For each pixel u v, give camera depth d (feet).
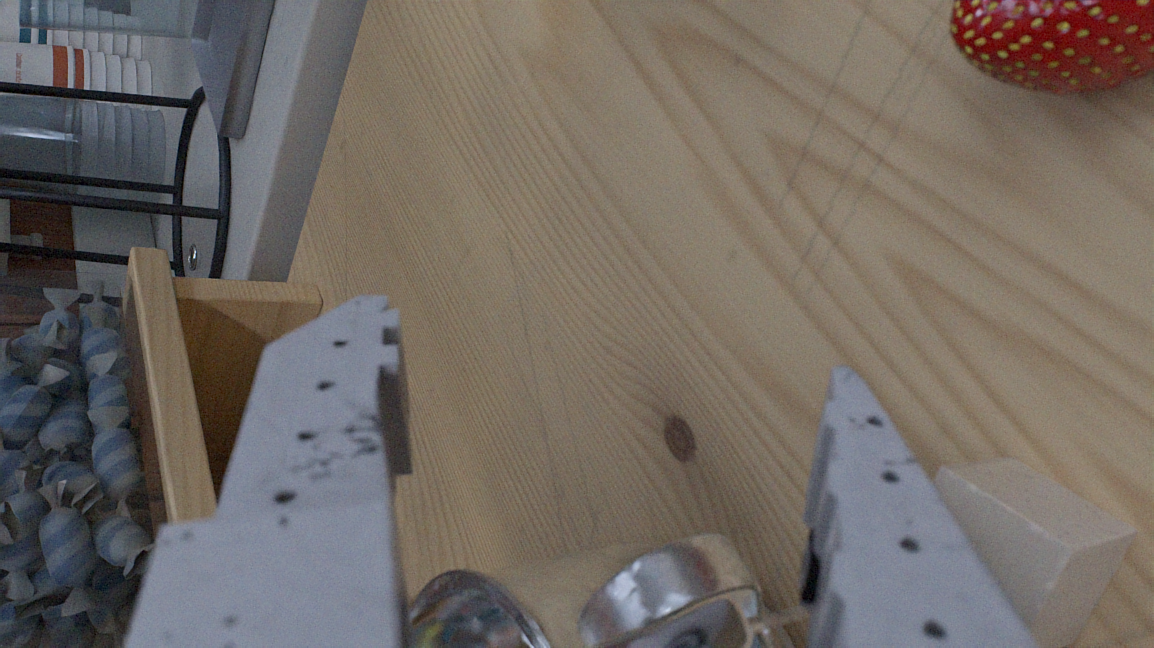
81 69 2.763
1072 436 0.513
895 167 0.616
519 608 0.544
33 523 1.096
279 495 0.265
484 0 1.126
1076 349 0.513
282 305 1.576
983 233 0.561
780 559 0.696
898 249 0.613
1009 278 0.547
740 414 0.735
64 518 1.086
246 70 1.773
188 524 0.210
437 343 1.219
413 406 1.280
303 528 0.209
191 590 0.193
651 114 0.841
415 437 1.272
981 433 0.560
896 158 0.616
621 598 0.472
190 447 1.200
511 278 1.054
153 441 1.236
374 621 0.187
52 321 1.333
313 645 0.181
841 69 0.657
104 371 1.288
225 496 0.263
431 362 1.233
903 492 0.281
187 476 1.163
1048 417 0.525
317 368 0.332
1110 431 0.496
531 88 1.025
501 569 0.627
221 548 0.203
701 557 0.480
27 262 2.541
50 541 1.072
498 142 1.088
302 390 0.318
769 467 0.707
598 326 0.905
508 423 1.053
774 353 0.706
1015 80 0.456
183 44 2.459
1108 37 0.421
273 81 1.696
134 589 1.179
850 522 0.267
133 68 2.870
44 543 1.075
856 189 0.643
